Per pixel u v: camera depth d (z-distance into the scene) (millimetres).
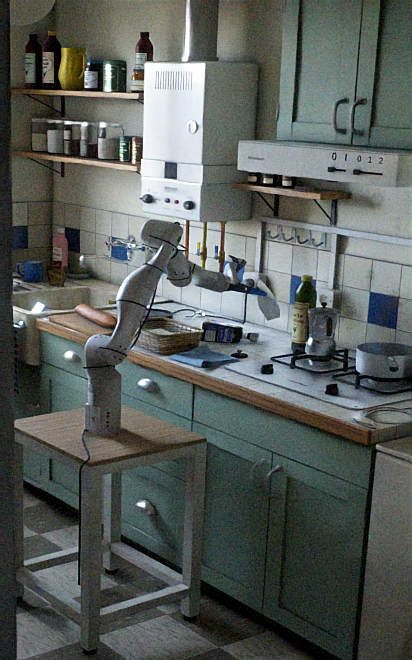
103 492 3781
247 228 3886
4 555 1277
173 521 3490
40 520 4058
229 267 3542
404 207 3311
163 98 3774
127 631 3251
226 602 3442
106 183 4532
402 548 2685
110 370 3161
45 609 3373
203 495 3212
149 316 3935
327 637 2984
